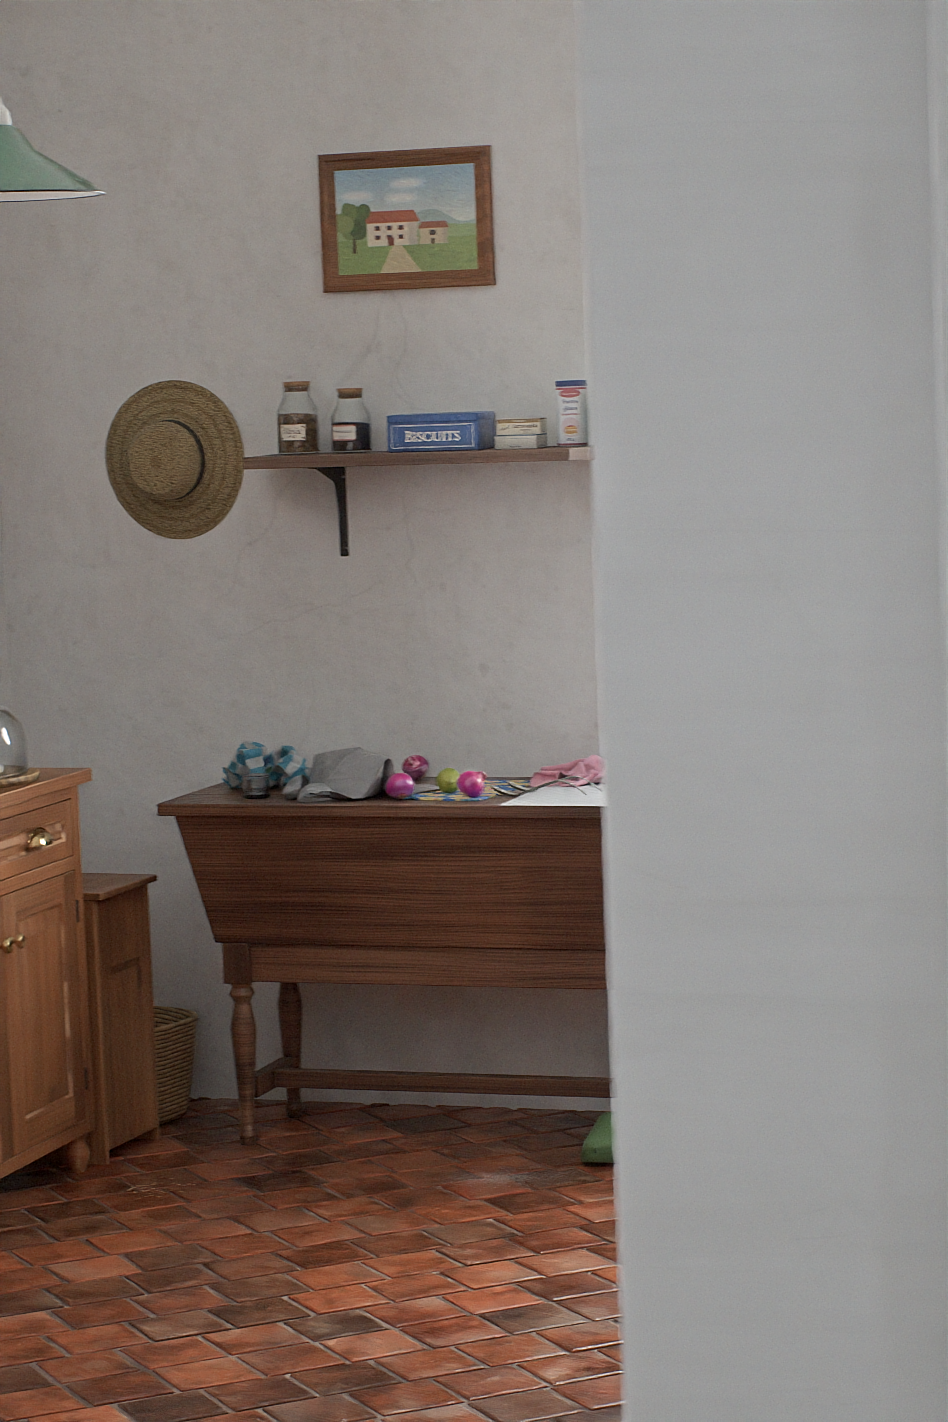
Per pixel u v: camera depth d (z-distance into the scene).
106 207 8.434
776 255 0.740
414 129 8.171
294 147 8.268
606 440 0.756
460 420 8.024
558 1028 8.300
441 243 8.166
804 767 0.751
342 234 8.240
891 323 0.734
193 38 8.317
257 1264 6.996
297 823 7.855
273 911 7.941
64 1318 6.659
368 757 7.890
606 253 0.752
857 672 0.745
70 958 7.756
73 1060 7.769
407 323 8.228
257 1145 8.059
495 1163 7.791
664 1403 0.776
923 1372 0.757
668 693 0.758
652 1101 0.769
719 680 0.754
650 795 0.762
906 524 0.738
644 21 0.744
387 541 8.302
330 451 8.322
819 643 0.747
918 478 0.736
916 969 0.748
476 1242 7.100
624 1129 0.772
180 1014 8.462
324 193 8.232
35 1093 7.589
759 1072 0.761
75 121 8.435
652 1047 0.768
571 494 8.148
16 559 8.609
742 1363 0.770
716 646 0.754
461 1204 7.425
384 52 8.173
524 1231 7.182
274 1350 6.385
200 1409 6.042
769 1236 0.764
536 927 7.754
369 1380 6.176
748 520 0.749
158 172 8.382
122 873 8.611
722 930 0.760
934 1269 0.754
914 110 0.728
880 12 0.728
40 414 8.547
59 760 8.632
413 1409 6.001
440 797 7.815
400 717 8.340
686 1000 0.765
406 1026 8.421
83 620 8.571
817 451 0.742
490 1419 5.938
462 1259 6.972
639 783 0.763
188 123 8.345
